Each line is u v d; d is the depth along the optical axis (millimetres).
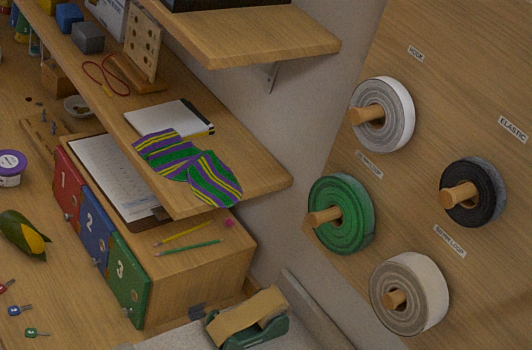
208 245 1331
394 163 1029
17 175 1525
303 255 1304
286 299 1346
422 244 1019
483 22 842
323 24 1113
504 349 931
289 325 1313
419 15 923
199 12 1033
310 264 1293
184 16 1009
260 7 1105
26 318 1277
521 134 835
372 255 1116
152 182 1158
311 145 1211
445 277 996
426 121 959
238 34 1006
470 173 880
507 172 866
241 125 1359
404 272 980
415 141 985
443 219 975
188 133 1266
